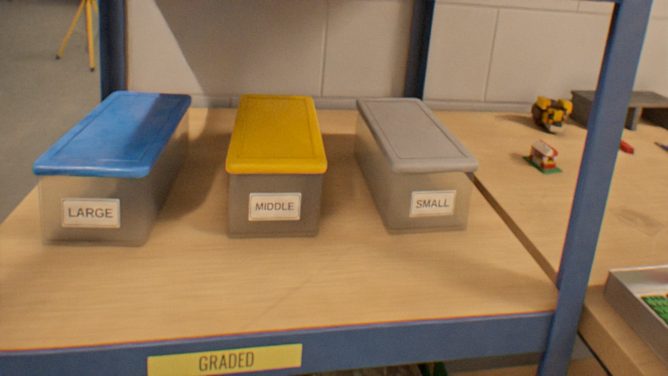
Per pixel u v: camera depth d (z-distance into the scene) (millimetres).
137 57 725
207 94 759
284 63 772
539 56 859
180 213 474
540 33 849
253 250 430
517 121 827
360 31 784
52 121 2234
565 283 382
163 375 335
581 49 872
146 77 735
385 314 372
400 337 368
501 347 390
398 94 824
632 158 719
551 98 885
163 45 728
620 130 356
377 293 393
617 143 359
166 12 717
